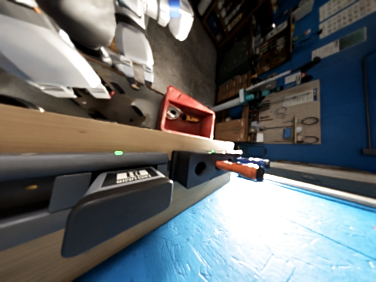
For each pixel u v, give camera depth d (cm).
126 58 22.8
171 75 145.4
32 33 8.8
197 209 23.5
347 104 123.5
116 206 5.4
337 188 56.3
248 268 12.5
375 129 107.7
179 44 156.1
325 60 142.5
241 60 188.5
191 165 16.1
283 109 171.4
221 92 225.9
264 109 191.9
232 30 206.7
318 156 136.0
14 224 6.1
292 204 28.2
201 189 27.4
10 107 7.8
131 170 10.4
